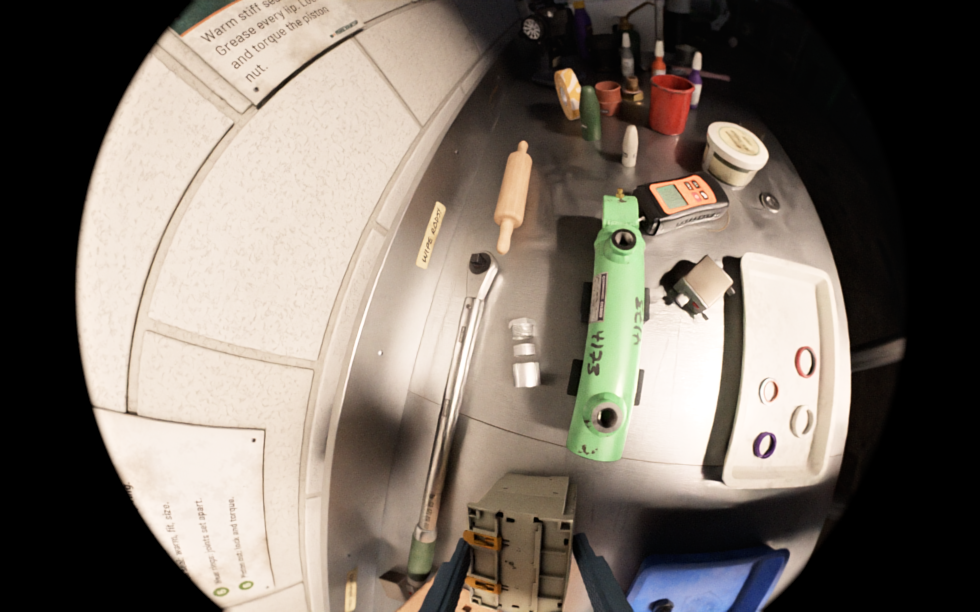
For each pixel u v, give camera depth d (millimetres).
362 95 210
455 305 319
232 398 120
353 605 123
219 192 103
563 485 170
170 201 63
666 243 234
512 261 309
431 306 335
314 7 94
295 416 183
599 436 138
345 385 207
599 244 203
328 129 187
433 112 336
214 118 75
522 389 244
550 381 236
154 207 50
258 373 150
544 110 419
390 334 266
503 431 234
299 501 161
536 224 316
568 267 275
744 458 113
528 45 756
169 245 70
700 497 122
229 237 120
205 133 73
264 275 157
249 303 144
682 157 258
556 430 214
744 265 164
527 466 209
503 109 480
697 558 80
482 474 221
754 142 154
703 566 65
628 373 150
